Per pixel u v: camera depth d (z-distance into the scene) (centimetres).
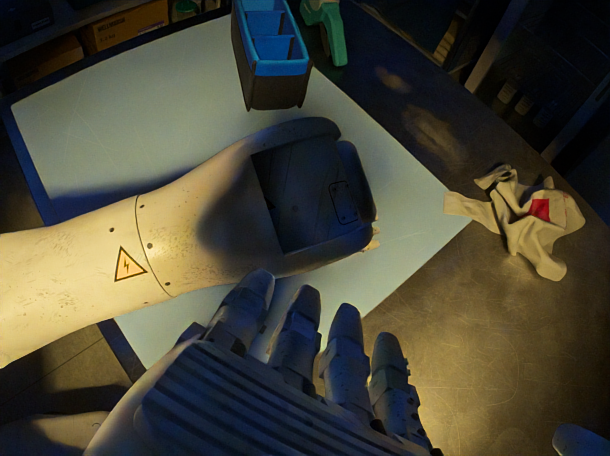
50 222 58.7
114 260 24.9
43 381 126.3
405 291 63.2
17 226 153.5
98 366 133.8
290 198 26.5
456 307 63.2
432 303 62.9
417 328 60.4
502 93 217.7
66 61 164.5
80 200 61.4
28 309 23.9
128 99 73.7
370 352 57.4
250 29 77.4
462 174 78.0
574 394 58.3
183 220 25.7
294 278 61.1
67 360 132.2
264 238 25.8
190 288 27.8
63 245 24.9
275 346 12.1
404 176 74.8
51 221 58.8
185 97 76.0
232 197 25.7
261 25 77.2
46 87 72.4
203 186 25.9
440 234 69.6
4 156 169.2
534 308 65.5
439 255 67.6
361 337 15.5
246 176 25.6
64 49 161.8
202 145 70.7
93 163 65.2
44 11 138.4
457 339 60.5
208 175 26.0
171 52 82.3
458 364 58.4
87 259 24.7
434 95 89.1
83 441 89.5
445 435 52.7
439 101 88.3
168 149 69.2
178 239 25.7
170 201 26.1
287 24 75.6
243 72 74.7
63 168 63.8
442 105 87.8
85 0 152.0
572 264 71.9
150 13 177.9
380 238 67.1
